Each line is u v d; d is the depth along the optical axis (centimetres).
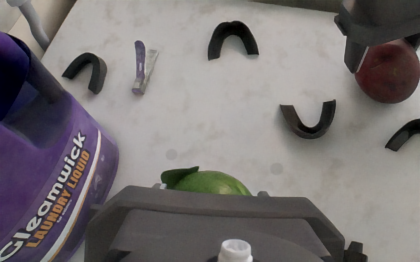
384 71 38.1
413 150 38.9
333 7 53.9
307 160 37.6
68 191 25.9
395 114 41.7
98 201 30.4
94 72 40.4
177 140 37.7
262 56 45.6
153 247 8.5
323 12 50.9
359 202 34.9
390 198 35.3
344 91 43.2
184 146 37.3
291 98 42.2
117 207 13.3
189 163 36.1
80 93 39.8
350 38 34.9
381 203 34.9
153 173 34.9
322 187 35.7
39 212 22.8
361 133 39.9
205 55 45.1
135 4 49.5
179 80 42.5
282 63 45.2
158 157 36.1
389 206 34.7
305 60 45.7
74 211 26.9
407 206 34.7
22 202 21.2
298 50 46.6
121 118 38.5
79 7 48.4
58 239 25.3
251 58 45.3
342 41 47.9
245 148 37.9
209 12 49.5
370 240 32.3
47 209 23.6
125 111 39.1
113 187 33.2
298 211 15.8
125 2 49.6
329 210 34.2
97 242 12.7
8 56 21.9
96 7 48.6
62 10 52.3
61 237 25.6
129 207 13.4
